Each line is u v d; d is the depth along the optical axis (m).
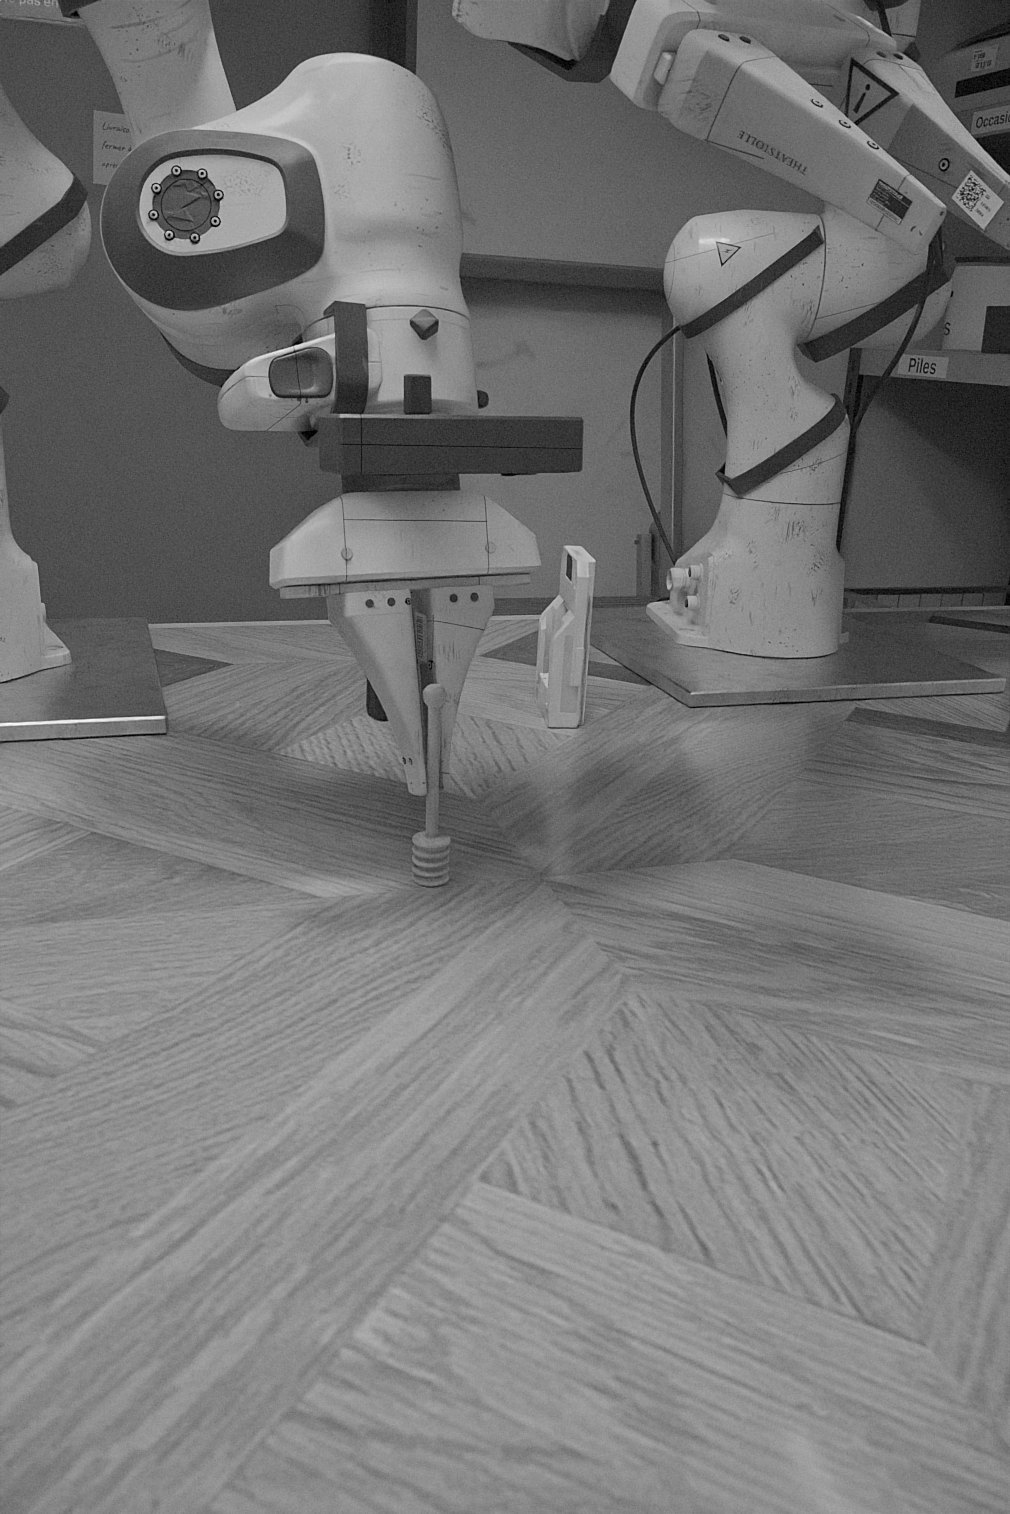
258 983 0.544
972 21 2.072
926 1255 0.399
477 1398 0.335
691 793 0.806
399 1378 0.341
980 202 0.456
